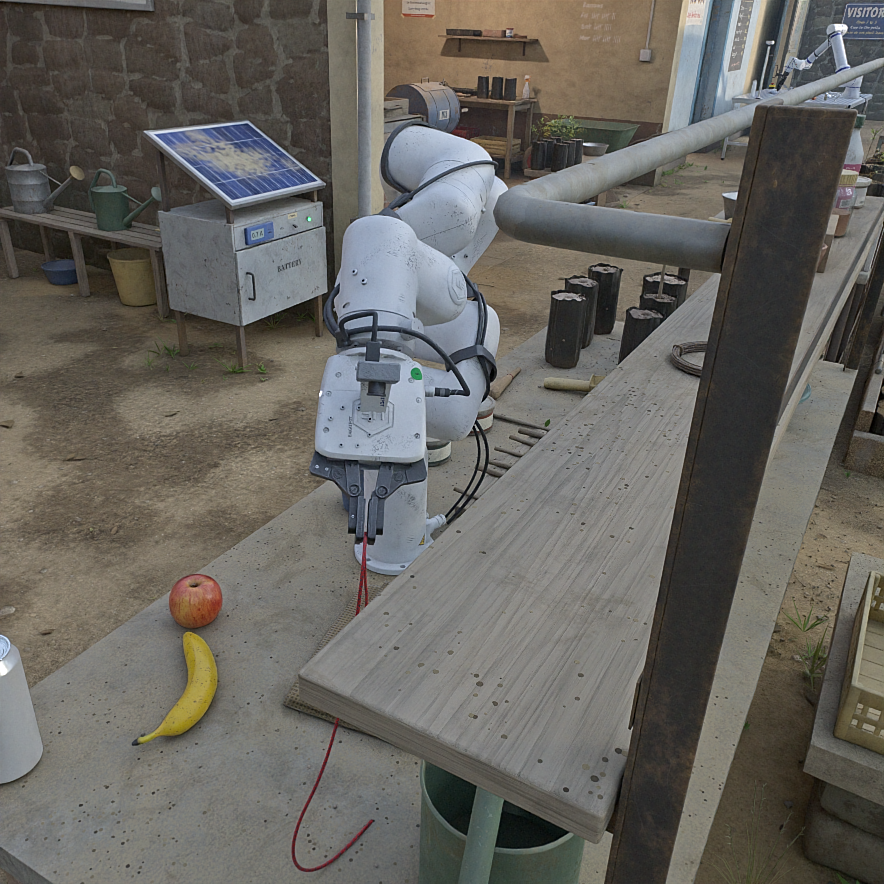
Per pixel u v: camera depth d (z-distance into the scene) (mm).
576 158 6785
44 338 4265
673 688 377
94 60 4703
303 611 1152
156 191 4445
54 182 5258
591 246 323
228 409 3588
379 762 926
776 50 12038
